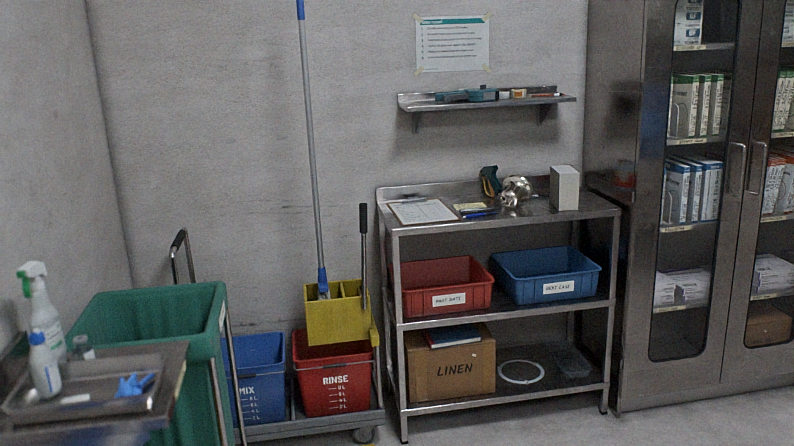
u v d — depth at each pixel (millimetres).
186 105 2443
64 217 1908
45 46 1865
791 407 2670
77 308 1948
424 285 2737
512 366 2808
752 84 2312
